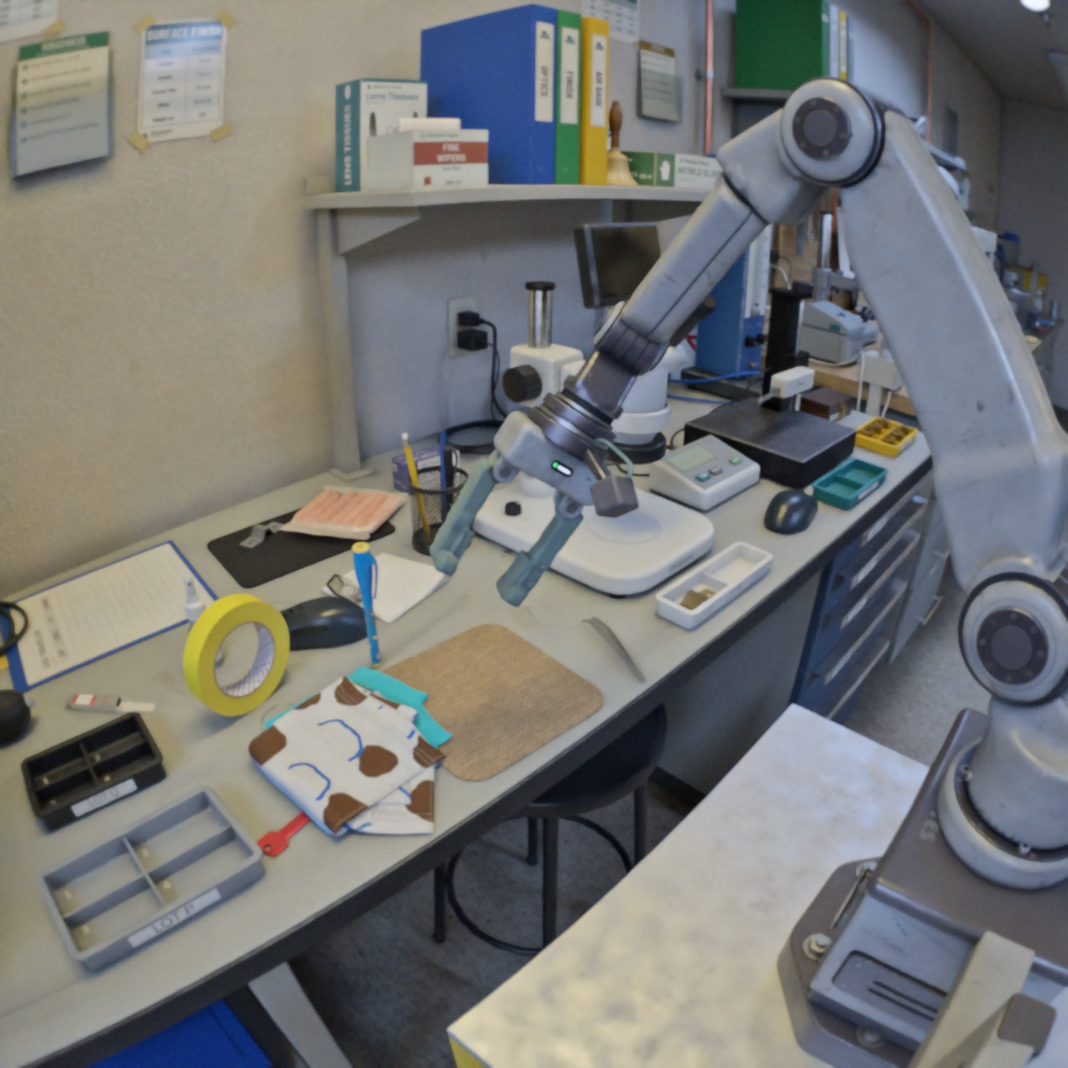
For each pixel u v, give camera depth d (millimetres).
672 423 1449
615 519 993
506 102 930
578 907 1406
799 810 670
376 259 1169
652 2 1354
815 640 1259
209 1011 792
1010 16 2156
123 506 990
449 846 581
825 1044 414
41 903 443
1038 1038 176
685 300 475
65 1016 356
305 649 788
